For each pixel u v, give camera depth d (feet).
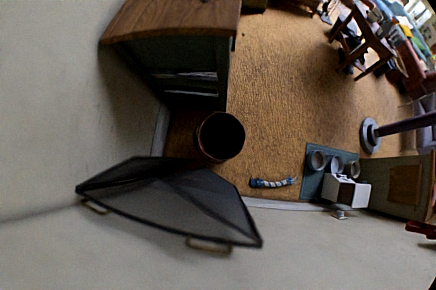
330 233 1.463
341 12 3.679
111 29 1.021
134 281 0.571
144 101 2.403
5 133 0.326
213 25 0.921
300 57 3.554
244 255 1.094
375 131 2.734
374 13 1.143
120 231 1.059
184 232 0.947
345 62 2.878
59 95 0.826
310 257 0.987
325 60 3.495
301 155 3.299
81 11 0.661
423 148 1.537
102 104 1.446
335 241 1.212
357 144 3.174
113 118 1.704
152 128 2.905
